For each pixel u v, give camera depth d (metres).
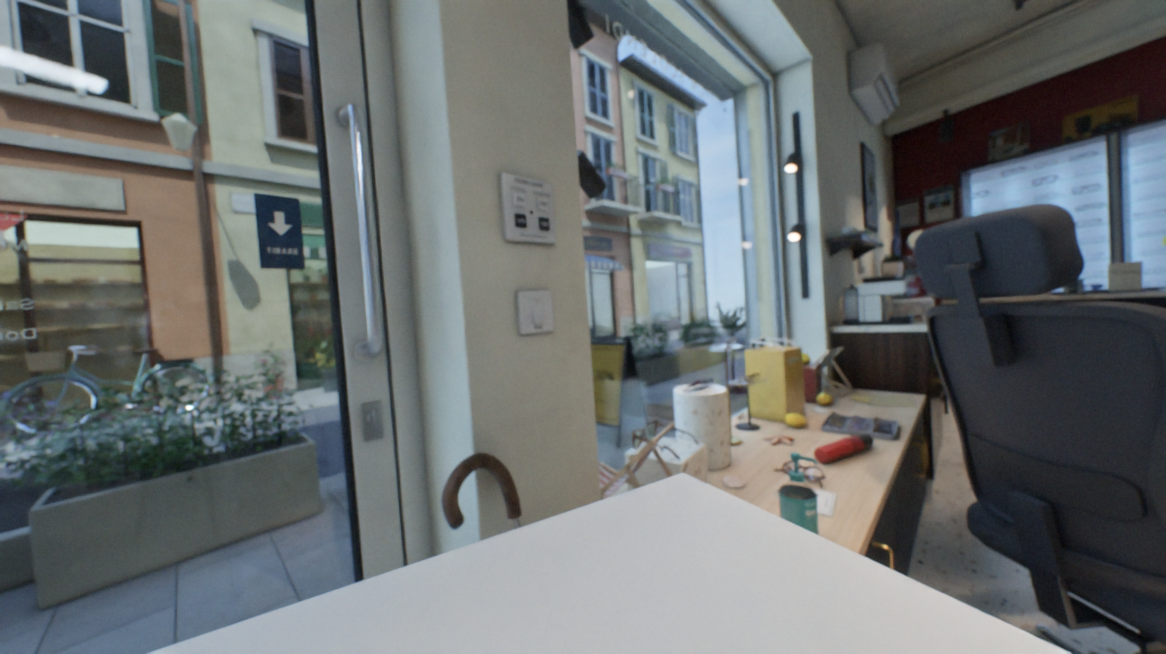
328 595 0.250
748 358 1.742
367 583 0.259
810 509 0.812
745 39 1.968
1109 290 2.955
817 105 2.228
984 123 3.701
